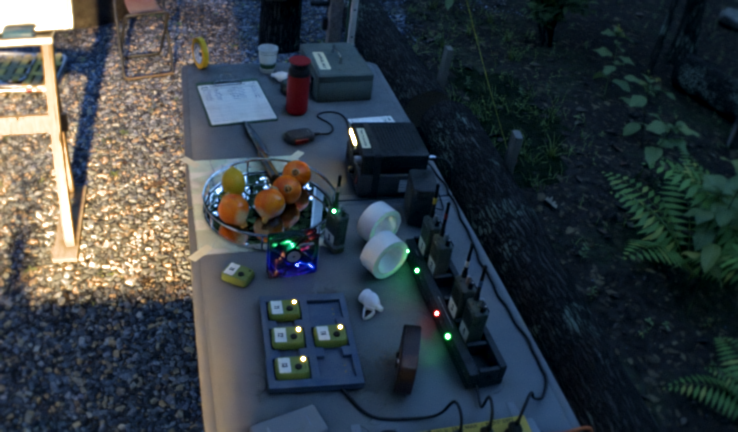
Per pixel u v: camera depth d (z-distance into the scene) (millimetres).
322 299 1587
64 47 4315
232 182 1850
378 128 2019
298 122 2275
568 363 2193
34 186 3062
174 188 3176
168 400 2206
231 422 1308
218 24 4810
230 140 2142
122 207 3016
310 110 2350
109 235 2845
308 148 2150
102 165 3251
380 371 1458
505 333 1588
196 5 5099
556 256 2638
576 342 2232
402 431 1336
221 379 1391
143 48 4388
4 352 2262
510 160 3267
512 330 1598
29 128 2631
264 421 1300
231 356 1445
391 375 1452
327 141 2196
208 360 1429
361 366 1464
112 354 2338
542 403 1425
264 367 1431
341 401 1382
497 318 1626
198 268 1655
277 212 1796
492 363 1454
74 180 3127
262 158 1982
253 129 2210
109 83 3939
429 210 1852
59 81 3862
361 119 2332
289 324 1524
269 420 1303
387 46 4112
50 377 2206
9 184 3057
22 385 2164
